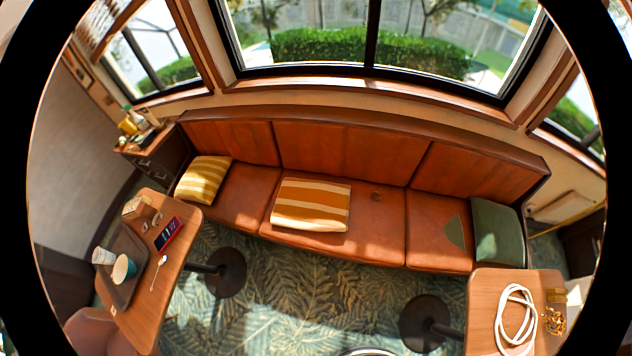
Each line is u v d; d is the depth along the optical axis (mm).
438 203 776
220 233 1249
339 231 752
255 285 1017
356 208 811
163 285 386
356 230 749
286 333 838
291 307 930
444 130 575
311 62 667
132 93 1003
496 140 534
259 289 1001
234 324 867
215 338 804
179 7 355
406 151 646
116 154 1392
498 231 533
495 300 285
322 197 799
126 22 357
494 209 599
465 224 698
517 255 468
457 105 492
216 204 887
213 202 897
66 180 767
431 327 679
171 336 773
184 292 977
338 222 712
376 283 971
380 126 601
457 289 854
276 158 923
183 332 804
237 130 795
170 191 908
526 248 493
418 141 593
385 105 636
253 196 898
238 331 841
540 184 463
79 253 900
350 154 744
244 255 1140
